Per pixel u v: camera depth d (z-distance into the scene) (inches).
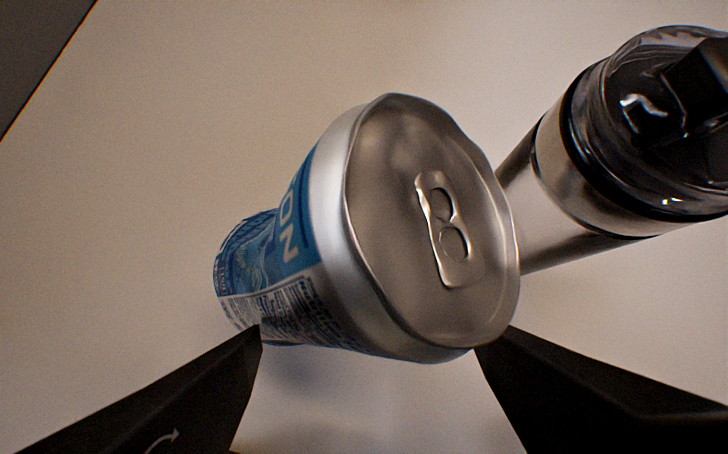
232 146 12.97
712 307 11.07
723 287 11.27
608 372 2.36
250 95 13.72
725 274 11.41
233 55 14.37
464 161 3.59
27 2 12.85
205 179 12.53
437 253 2.75
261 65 14.20
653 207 3.78
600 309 11.05
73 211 12.13
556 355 2.68
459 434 9.92
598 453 2.17
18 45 12.90
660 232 4.30
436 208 2.94
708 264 11.52
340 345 2.92
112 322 10.92
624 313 11.01
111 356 10.60
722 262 11.54
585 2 15.33
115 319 10.95
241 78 13.99
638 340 10.75
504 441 9.87
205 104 13.58
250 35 14.72
